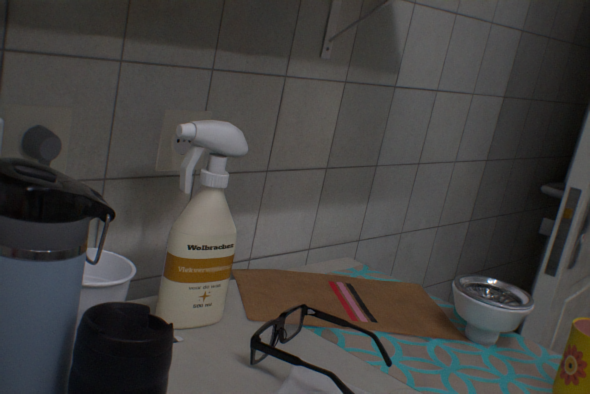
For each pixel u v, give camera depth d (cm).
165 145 99.9
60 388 58.2
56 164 88.3
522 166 190.7
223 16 100.3
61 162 88.7
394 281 124.0
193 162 86.8
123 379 53.6
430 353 100.0
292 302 107.1
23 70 81.5
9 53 79.7
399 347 99.9
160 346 54.7
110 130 92.6
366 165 137.5
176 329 92.0
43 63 83.0
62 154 88.5
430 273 171.4
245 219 117.1
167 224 105.0
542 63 179.7
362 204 140.7
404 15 131.1
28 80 82.3
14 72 80.8
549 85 186.9
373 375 90.9
